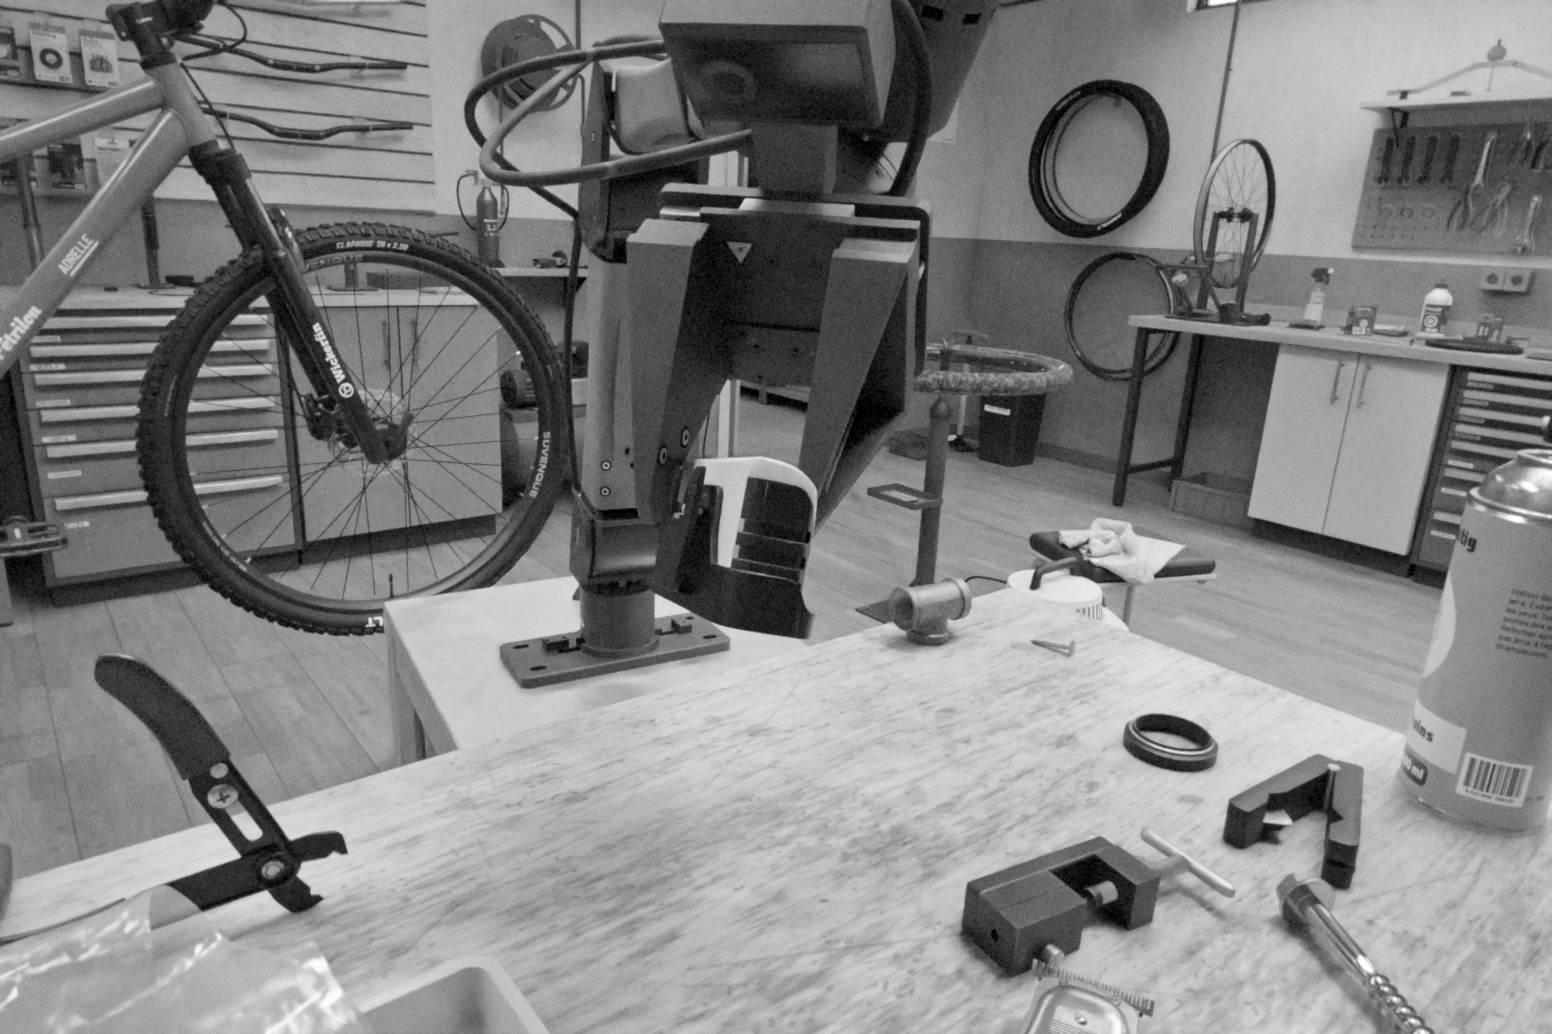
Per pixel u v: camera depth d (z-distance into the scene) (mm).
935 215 5392
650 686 804
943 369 2896
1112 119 4903
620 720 543
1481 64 3616
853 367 318
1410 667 2918
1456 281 3871
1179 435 4765
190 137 1423
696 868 422
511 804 461
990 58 5360
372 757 2172
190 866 408
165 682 342
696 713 555
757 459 280
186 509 1541
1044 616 723
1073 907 375
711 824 454
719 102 332
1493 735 467
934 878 423
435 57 3593
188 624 2803
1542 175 3604
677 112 532
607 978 359
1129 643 682
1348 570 3785
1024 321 5479
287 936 371
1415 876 441
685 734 532
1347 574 3738
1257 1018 355
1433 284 3933
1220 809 486
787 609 279
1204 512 4391
